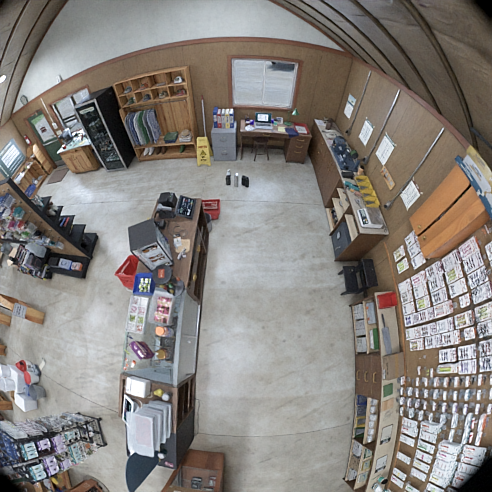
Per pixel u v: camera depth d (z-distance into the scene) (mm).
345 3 587
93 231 3222
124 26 1739
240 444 1612
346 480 1020
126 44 2070
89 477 869
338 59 2302
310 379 2058
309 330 2402
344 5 628
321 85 2838
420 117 1282
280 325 2456
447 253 1146
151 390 1303
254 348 2310
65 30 1329
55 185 4042
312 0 875
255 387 2043
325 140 3084
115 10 1398
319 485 1097
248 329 2439
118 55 2224
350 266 2590
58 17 991
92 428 1485
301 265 2885
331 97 3017
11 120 2473
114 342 2268
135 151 3888
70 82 2393
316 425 1698
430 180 1340
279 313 2539
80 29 1465
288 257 2955
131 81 2591
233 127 3539
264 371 2151
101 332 2322
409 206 1709
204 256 2844
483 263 681
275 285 2740
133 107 3291
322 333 2369
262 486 1195
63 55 1789
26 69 1578
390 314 1788
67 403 1613
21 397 1176
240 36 2181
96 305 2528
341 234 2746
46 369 1832
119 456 1307
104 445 1313
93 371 1997
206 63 2633
